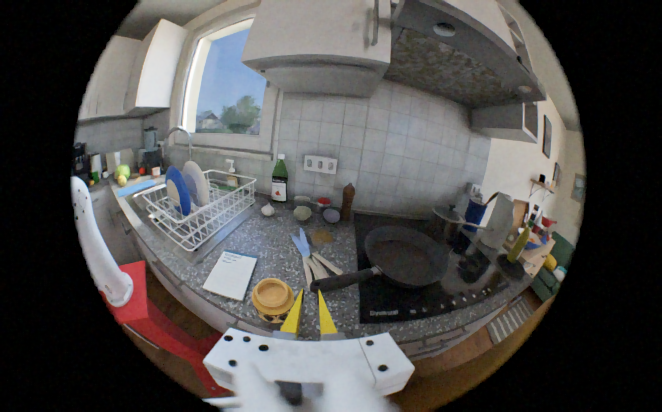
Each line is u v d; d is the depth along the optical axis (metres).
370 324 0.209
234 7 0.505
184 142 0.827
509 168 0.573
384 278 0.319
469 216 0.572
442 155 0.635
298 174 0.741
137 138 0.784
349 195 0.598
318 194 0.755
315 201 0.766
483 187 0.641
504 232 0.348
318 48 0.287
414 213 0.724
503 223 0.355
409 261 0.391
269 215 0.570
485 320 0.204
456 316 0.174
